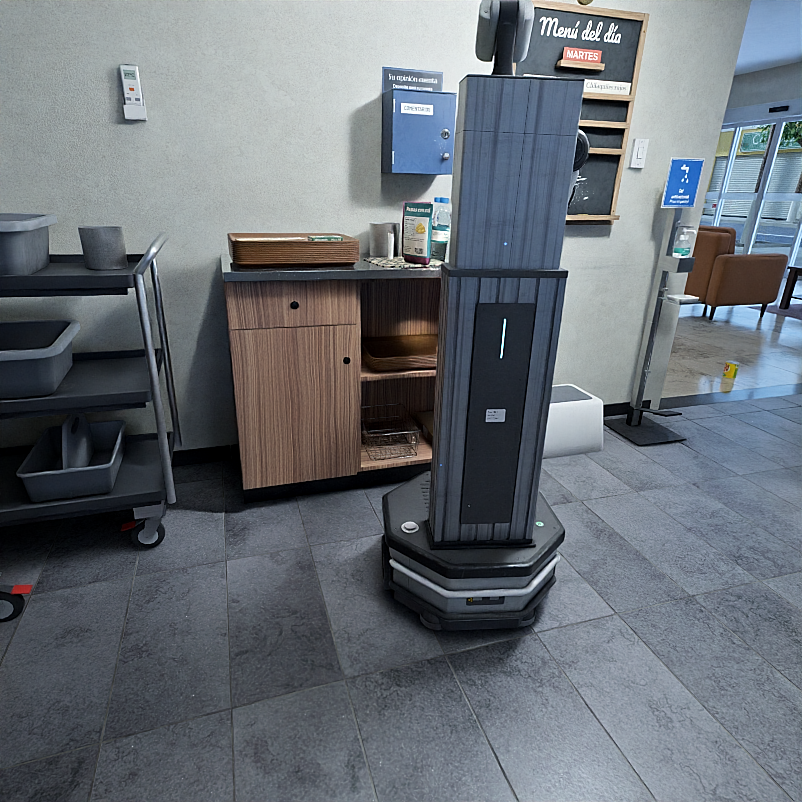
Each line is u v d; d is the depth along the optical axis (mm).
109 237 1667
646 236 2640
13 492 1732
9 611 1485
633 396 2785
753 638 1515
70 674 1349
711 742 1228
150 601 1581
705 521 2040
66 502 1639
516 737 1221
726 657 1450
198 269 2081
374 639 1467
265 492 2075
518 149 1108
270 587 1644
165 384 2195
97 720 1238
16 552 1774
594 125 2302
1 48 1699
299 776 1130
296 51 1930
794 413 3071
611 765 1171
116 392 1574
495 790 1115
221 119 1933
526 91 1071
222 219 2045
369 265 1888
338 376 1923
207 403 2274
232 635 1469
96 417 2160
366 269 1797
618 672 1392
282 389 1877
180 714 1253
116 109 1834
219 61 1873
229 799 1088
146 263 1480
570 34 2185
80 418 1851
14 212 1849
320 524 1951
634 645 1475
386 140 2058
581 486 2252
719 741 1231
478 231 1160
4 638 1450
